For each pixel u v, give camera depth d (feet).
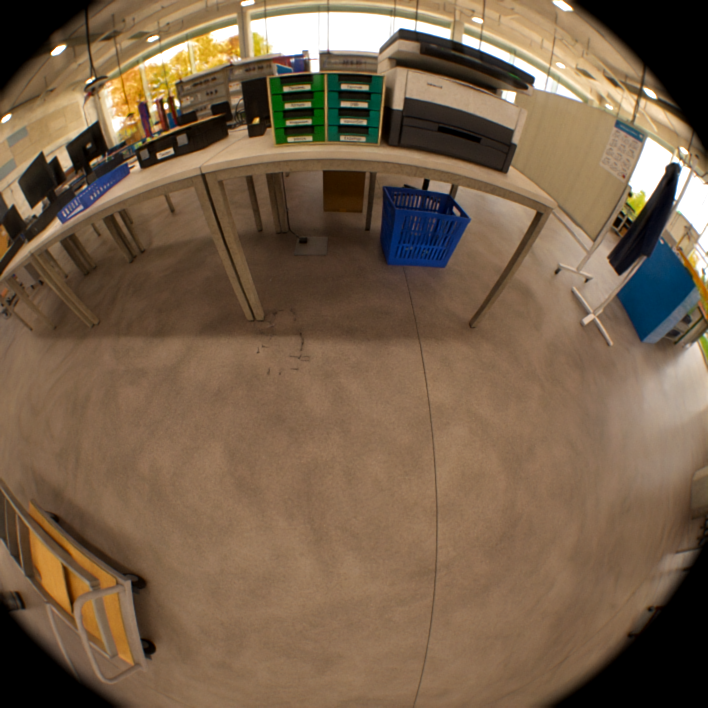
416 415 2.935
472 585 1.678
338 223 5.163
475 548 1.966
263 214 5.481
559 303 4.116
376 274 4.244
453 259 4.590
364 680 0.924
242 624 1.441
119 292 4.214
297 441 2.773
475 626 1.274
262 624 1.479
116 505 2.048
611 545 1.213
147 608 1.243
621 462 2.060
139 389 3.033
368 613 1.620
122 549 1.698
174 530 2.047
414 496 2.409
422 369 3.273
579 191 3.504
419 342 3.510
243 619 1.490
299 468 2.604
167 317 3.765
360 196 5.066
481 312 3.282
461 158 1.686
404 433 2.819
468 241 5.028
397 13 9.740
